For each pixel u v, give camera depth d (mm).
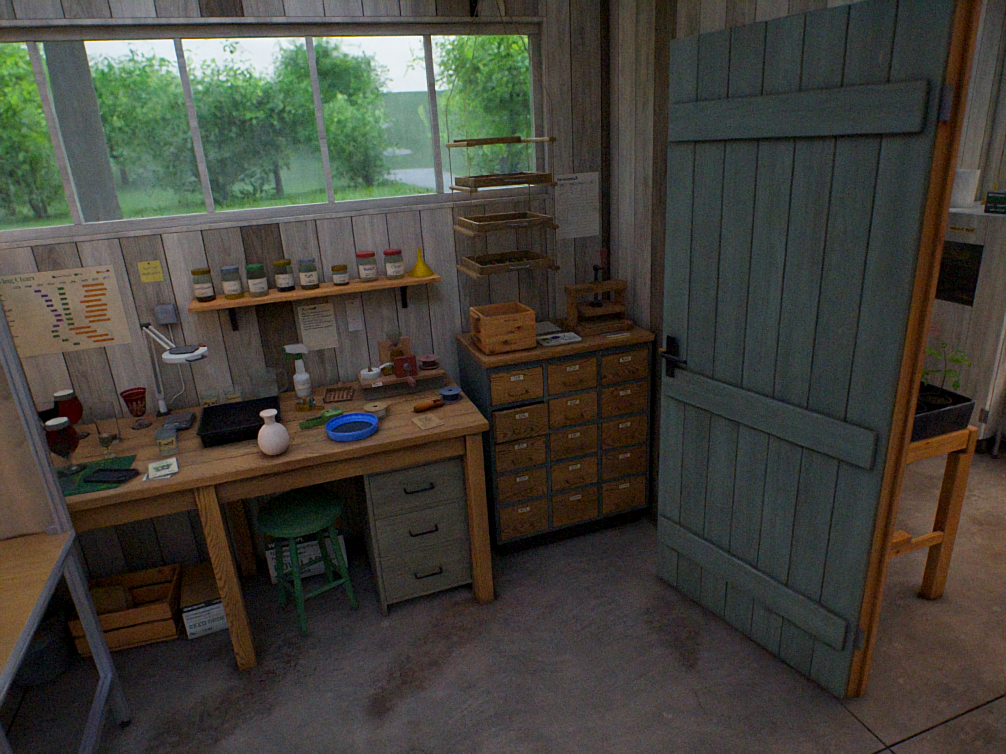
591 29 2690
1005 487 3135
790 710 2009
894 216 1560
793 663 2148
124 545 2698
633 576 2671
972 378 3375
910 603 2422
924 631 2285
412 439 2221
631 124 2674
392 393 2584
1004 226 3099
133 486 1988
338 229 2600
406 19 2448
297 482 2172
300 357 2596
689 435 2309
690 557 2426
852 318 1708
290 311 2635
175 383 2571
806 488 1950
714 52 1866
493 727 2016
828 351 1787
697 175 2018
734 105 1833
